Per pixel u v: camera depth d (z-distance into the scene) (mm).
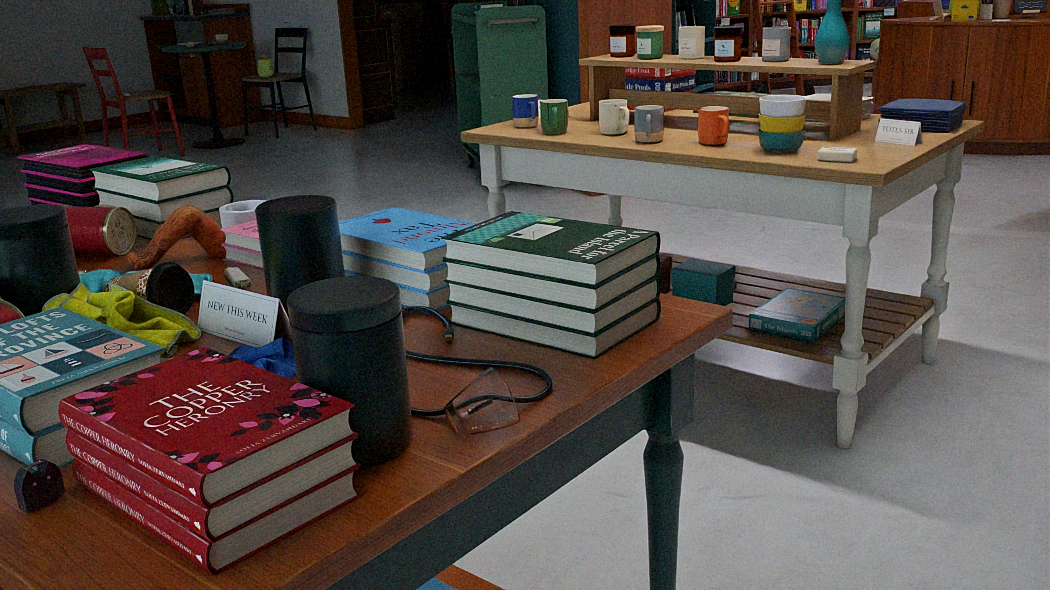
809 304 2717
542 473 1151
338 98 7721
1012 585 1921
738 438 2556
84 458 898
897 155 2333
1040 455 2399
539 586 1990
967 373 2874
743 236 4356
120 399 898
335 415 855
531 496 1142
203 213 1656
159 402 888
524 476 1123
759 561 2037
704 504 2258
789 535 2122
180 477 773
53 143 7762
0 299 1241
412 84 10125
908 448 2464
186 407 875
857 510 2204
